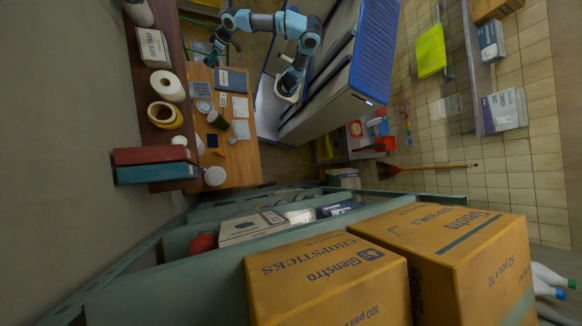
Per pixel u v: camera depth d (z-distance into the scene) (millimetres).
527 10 917
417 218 462
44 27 309
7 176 227
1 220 215
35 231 251
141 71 623
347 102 920
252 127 1222
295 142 1830
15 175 236
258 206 996
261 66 2074
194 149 684
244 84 1197
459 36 1177
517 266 356
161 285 307
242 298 364
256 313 211
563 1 822
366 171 2118
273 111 1949
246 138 1199
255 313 212
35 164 263
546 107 902
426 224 416
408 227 414
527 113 938
